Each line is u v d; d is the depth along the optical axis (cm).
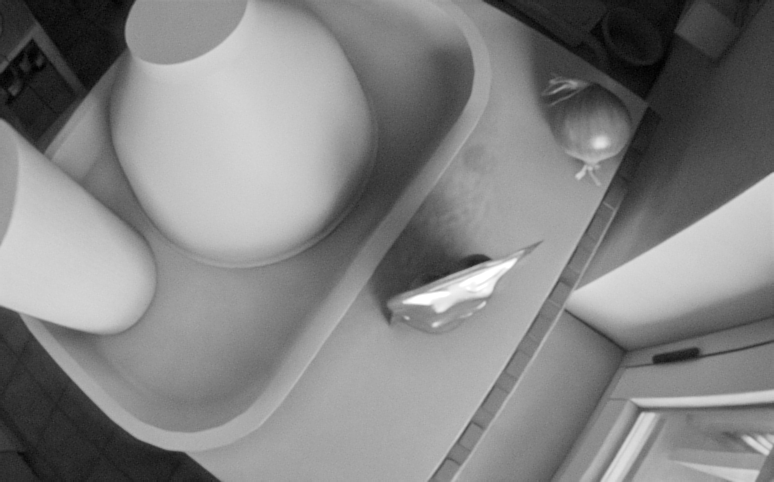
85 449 162.6
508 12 113.2
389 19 59.6
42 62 189.1
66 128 50.1
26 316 44.5
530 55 59.3
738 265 41.2
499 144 56.1
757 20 47.2
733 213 36.4
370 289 51.7
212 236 46.7
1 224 26.4
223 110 37.2
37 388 167.5
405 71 57.9
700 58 71.6
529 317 51.3
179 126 37.3
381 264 52.4
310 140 42.5
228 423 43.0
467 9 60.9
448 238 53.2
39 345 172.3
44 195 30.5
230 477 46.3
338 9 60.1
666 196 54.4
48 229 31.0
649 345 70.9
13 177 27.3
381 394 49.1
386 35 59.2
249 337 49.9
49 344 43.9
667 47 113.3
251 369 49.1
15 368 168.9
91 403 167.8
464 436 48.3
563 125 50.8
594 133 49.1
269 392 43.8
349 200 52.9
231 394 48.3
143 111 37.4
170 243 51.7
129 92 37.6
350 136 48.1
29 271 30.0
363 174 53.6
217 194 41.3
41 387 167.9
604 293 65.9
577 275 52.9
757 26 46.5
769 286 39.9
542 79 58.5
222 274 51.5
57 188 32.8
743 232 37.2
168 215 45.0
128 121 39.0
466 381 49.5
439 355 50.2
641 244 54.0
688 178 49.7
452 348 50.4
